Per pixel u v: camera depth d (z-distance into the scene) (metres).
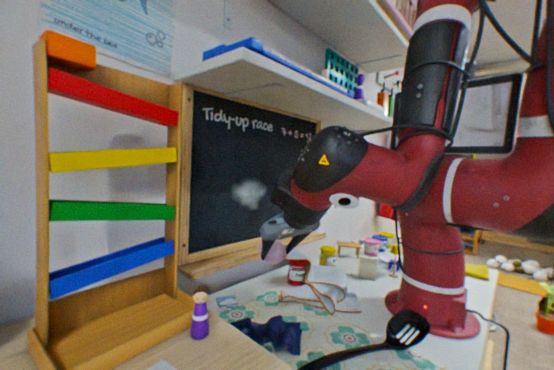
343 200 0.428
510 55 2.265
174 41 0.588
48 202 0.340
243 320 0.491
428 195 0.540
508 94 0.536
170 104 0.487
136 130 0.547
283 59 0.558
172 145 0.486
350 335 0.562
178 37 0.594
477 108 0.573
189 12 0.607
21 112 0.422
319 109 0.800
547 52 0.388
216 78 0.551
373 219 1.544
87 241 0.502
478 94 0.572
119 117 0.522
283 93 0.640
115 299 0.446
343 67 0.987
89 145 0.490
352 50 1.067
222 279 0.754
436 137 0.398
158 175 0.590
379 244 1.063
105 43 0.492
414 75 0.434
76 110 0.471
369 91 1.344
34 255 0.450
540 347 1.734
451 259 0.602
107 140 0.511
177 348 0.383
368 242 1.062
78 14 0.461
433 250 0.607
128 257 0.426
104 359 0.333
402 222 0.643
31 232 0.444
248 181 0.779
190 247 0.656
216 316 0.466
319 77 0.664
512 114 0.532
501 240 4.272
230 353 0.379
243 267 0.810
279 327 0.526
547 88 0.396
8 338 0.391
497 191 0.457
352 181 0.375
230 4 0.680
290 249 0.636
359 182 0.376
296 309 0.650
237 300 0.670
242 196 0.767
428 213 0.558
